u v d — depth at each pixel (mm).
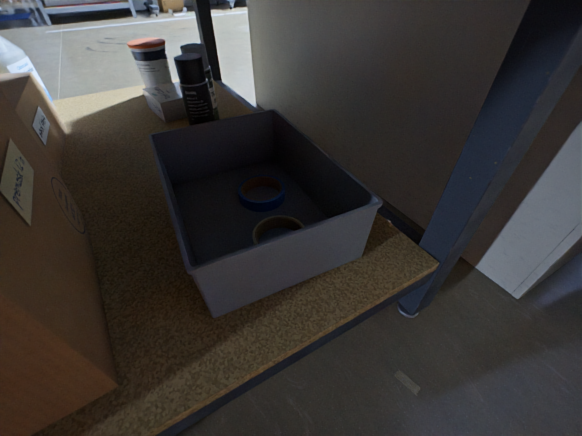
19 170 324
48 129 682
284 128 596
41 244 300
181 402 321
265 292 407
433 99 637
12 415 270
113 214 559
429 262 459
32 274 252
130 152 737
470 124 587
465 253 706
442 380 514
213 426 470
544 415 473
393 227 518
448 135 636
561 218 507
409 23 623
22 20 3729
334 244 404
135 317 398
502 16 479
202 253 478
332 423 470
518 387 504
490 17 494
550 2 248
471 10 515
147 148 750
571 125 452
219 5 4475
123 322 393
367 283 432
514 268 613
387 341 568
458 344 561
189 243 464
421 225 799
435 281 498
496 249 633
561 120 461
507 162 335
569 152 466
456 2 531
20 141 377
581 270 683
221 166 648
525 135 314
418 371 526
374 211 393
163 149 570
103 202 588
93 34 2943
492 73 521
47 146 641
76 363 275
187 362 353
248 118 607
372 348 558
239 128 612
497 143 325
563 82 282
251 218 540
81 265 394
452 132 626
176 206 489
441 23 566
